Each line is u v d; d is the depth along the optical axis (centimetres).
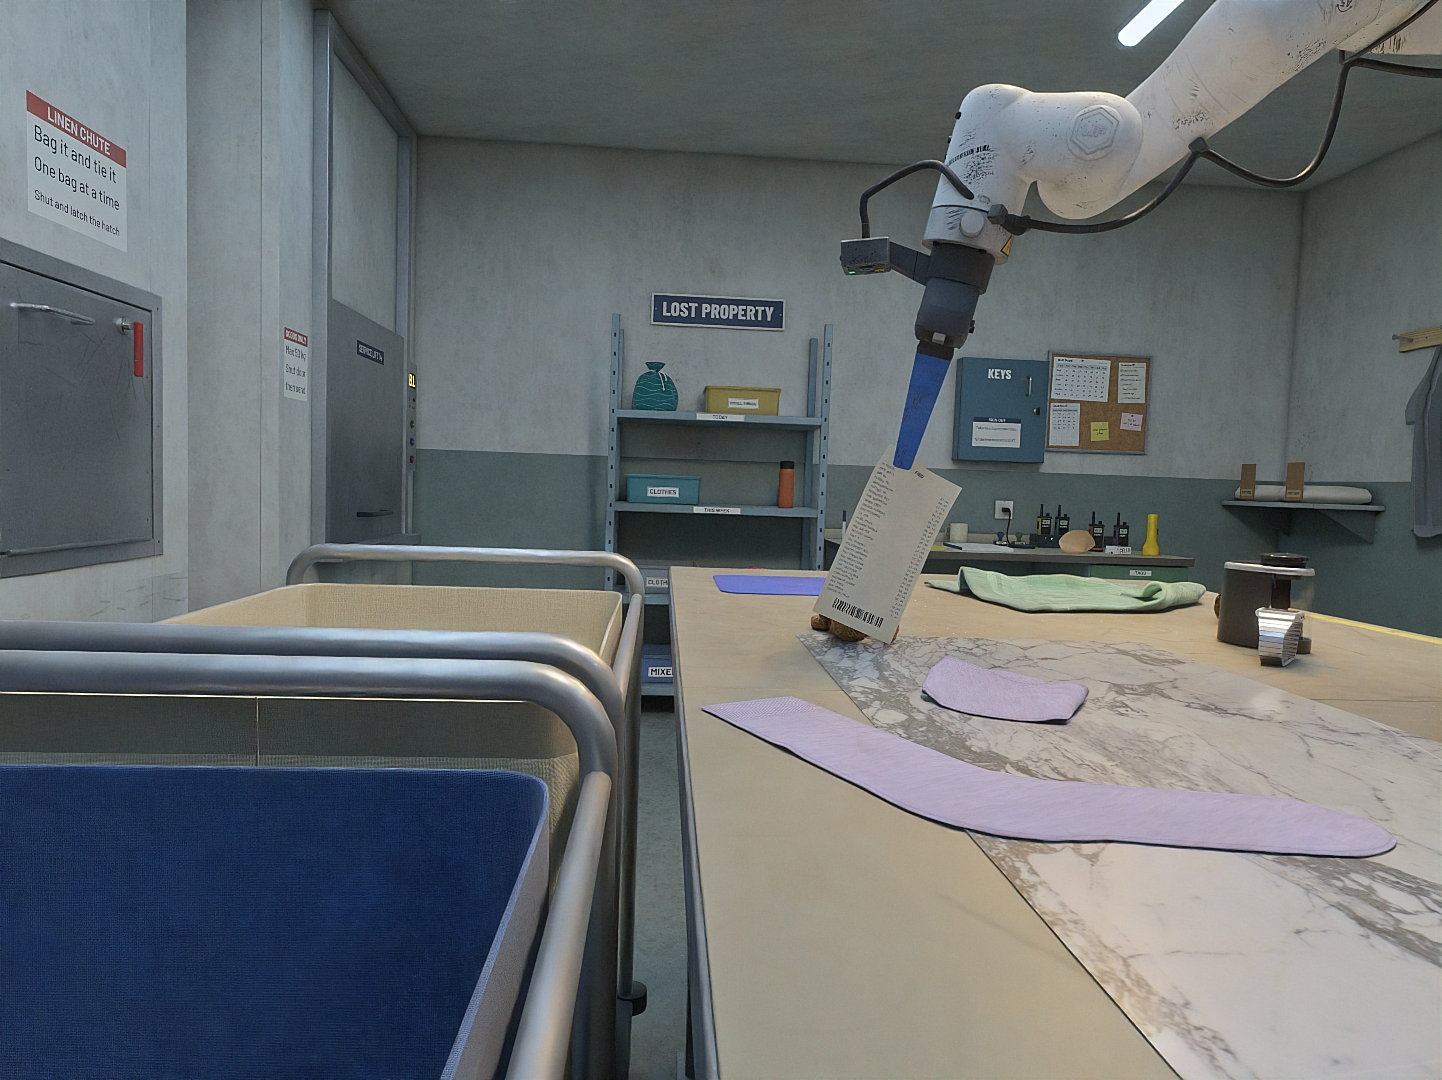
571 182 393.7
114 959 52.3
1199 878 34.2
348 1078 54.1
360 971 53.4
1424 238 351.3
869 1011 24.8
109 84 208.5
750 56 305.6
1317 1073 22.7
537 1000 31.1
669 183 396.8
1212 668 77.2
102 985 52.4
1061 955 28.2
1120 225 74.9
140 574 227.1
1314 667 79.9
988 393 403.2
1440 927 30.9
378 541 325.1
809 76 319.0
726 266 401.0
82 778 51.4
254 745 68.5
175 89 236.1
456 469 398.4
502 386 397.4
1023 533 419.4
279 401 256.8
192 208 251.1
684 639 82.5
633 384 401.6
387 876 53.3
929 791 42.3
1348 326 389.0
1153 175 80.1
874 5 270.6
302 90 266.0
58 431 194.0
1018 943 28.9
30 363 184.8
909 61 305.1
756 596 116.2
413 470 389.5
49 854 51.8
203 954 52.7
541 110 357.0
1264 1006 25.7
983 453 404.9
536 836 43.7
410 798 53.0
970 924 30.1
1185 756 50.4
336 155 294.6
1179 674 74.0
